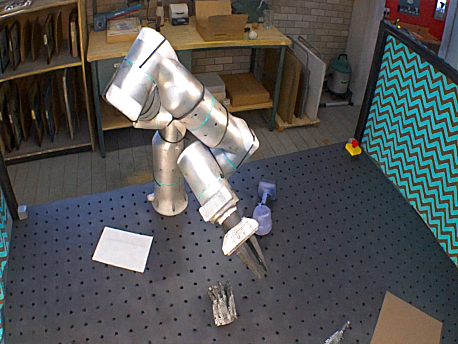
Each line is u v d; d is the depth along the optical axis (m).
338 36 4.082
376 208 1.451
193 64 3.616
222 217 0.920
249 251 1.232
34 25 2.519
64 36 2.892
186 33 2.887
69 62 2.528
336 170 1.635
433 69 1.250
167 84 0.794
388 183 1.595
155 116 1.052
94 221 1.254
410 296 1.093
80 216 1.262
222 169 1.008
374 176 1.627
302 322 1.037
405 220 1.402
